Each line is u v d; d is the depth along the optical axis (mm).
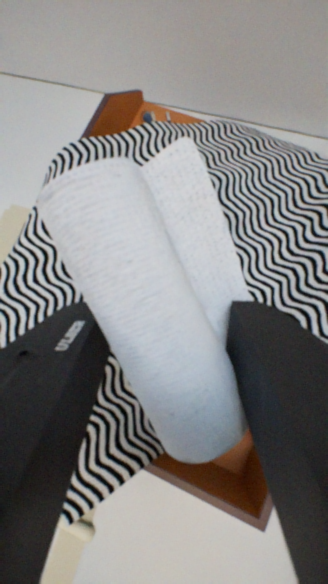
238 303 95
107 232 67
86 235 67
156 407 81
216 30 266
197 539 270
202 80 321
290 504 50
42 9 296
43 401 55
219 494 175
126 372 84
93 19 290
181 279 79
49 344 73
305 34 247
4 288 206
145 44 300
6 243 348
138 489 283
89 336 79
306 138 348
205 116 365
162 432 86
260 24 250
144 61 320
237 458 221
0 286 207
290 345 73
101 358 93
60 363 66
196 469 196
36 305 211
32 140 376
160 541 272
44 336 77
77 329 80
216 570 264
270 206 243
